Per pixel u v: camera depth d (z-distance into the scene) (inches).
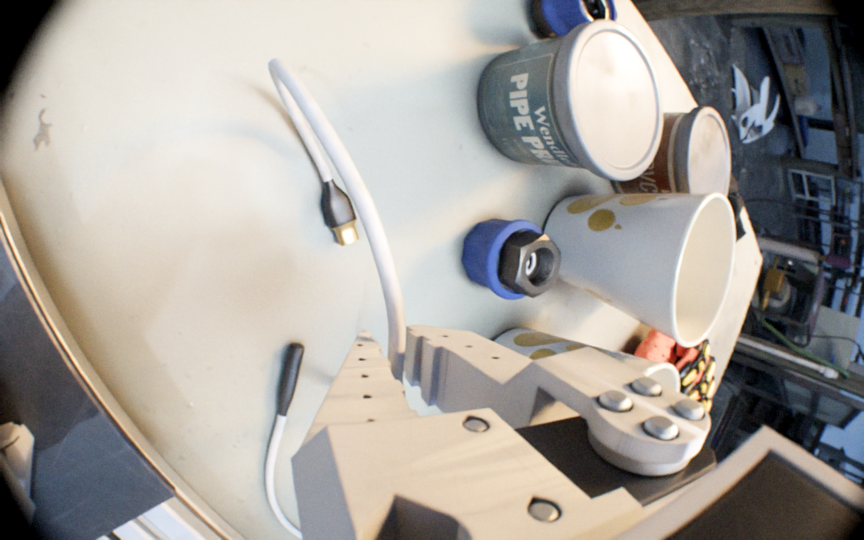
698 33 72.72
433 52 8.21
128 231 5.94
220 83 6.21
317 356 8.51
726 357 22.62
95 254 5.65
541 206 10.80
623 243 8.47
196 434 7.36
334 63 7.22
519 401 3.32
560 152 7.94
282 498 8.74
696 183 9.74
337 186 7.58
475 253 9.38
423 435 2.37
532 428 2.79
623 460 2.31
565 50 6.52
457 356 4.23
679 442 2.13
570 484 2.01
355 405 3.10
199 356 7.15
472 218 9.75
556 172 10.82
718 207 8.38
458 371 4.23
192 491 7.32
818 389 60.40
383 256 4.24
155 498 5.37
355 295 8.66
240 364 7.64
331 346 8.63
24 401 3.85
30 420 3.93
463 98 8.87
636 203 8.70
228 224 6.97
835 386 51.87
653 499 2.08
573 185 11.27
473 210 9.71
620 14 10.95
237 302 7.37
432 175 8.95
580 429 2.79
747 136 92.77
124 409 6.40
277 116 6.95
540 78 7.23
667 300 7.51
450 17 8.17
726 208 8.23
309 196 7.67
